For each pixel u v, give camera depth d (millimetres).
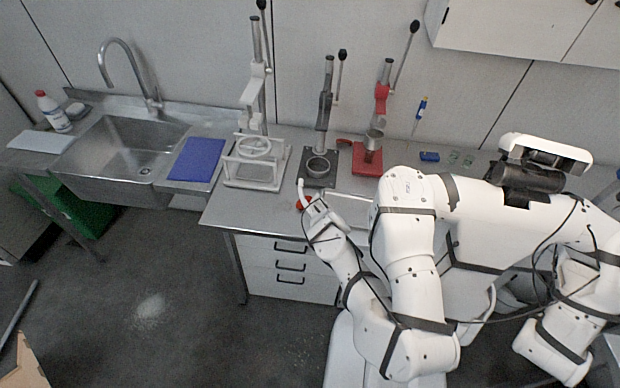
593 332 599
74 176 1246
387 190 555
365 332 541
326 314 1814
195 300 1811
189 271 1929
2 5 1266
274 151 1381
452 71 1267
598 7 823
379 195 559
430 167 1424
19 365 1531
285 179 1303
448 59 1233
